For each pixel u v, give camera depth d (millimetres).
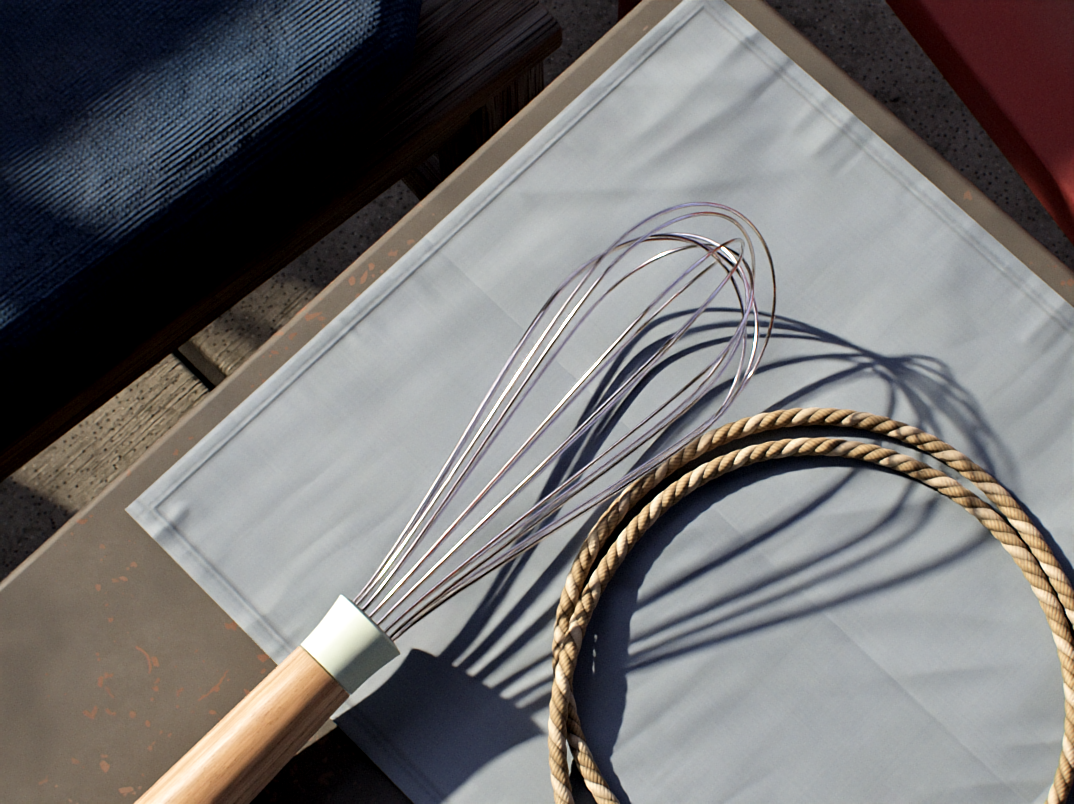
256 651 839
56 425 1024
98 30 1009
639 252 881
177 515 852
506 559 819
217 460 858
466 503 853
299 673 804
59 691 835
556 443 859
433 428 861
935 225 884
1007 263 880
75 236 981
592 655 837
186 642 840
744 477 856
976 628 839
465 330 872
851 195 888
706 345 870
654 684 833
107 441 1471
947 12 1067
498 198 888
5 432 1010
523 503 853
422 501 821
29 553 1451
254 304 1498
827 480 855
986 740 827
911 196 887
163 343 1034
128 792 824
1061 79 1057
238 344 1490
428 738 828
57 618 842
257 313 1496
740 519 851
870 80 1542
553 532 820
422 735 828
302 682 802
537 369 868
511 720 830
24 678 836
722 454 858
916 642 838
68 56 1005
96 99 999
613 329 872
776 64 903
